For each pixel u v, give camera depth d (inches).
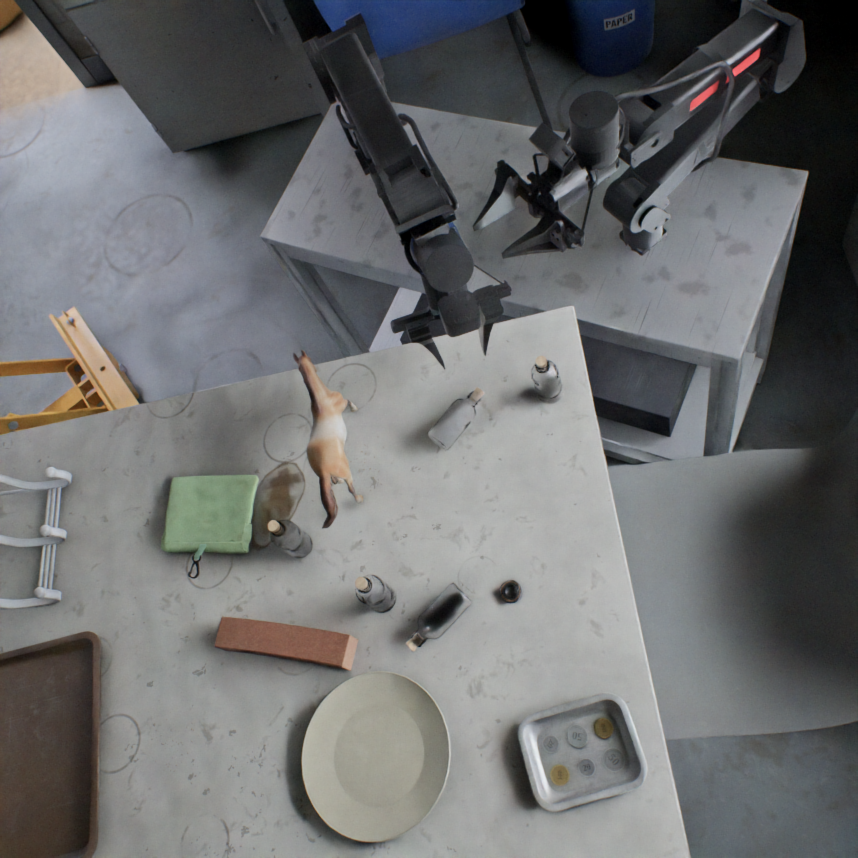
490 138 60.63
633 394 68.82
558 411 48.79
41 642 51.07
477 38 102.04
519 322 51.73
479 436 49.38
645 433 71.48
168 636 49.21
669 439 70.77
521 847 40.50
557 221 42.81
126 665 49.14
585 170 44.31
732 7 94.34
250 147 104.26
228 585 49.56
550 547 45.77
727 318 50.81
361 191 61.65
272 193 100.50
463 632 45.12
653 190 49.05
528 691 43.14
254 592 48.98
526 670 43.57
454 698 43.90
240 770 45.17
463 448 49.33
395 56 104.23
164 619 49.70
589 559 45.01
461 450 49.31
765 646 52.18
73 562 52.72
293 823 43.46
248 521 50.22
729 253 52.46
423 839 41.67
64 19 107.04
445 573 46.63
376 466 50.25
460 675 44.28
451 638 45.15
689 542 55.57
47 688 49.66
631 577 55.33
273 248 63.25
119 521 53.09
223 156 104.76
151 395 93.18
